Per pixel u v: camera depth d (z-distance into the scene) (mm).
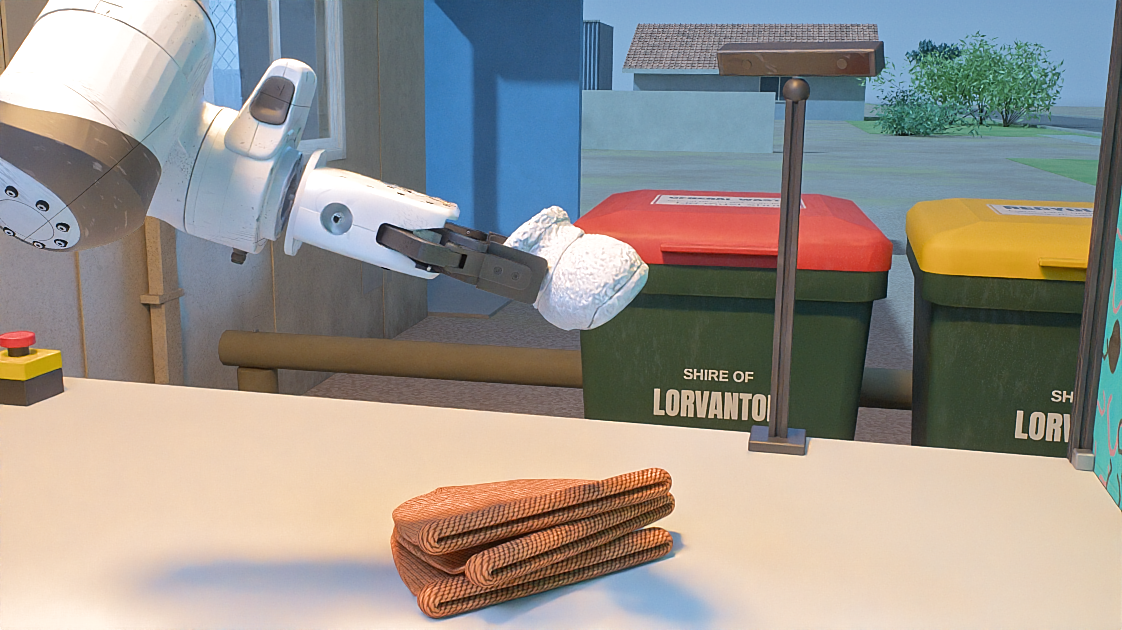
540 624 795
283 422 1266
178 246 3622
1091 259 1116
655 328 2013
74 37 599
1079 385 1139
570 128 8580
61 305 3046
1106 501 1050
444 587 800
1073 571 895
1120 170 1091
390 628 786
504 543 866
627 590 851
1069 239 1838
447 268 690
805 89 1116
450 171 8841
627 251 706
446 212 706
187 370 3718
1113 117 1083
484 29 8564
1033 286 1847
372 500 1030
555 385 3234
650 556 895
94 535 942
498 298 6689
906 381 3020
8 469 1101
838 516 1005
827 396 1996
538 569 836
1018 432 1914
